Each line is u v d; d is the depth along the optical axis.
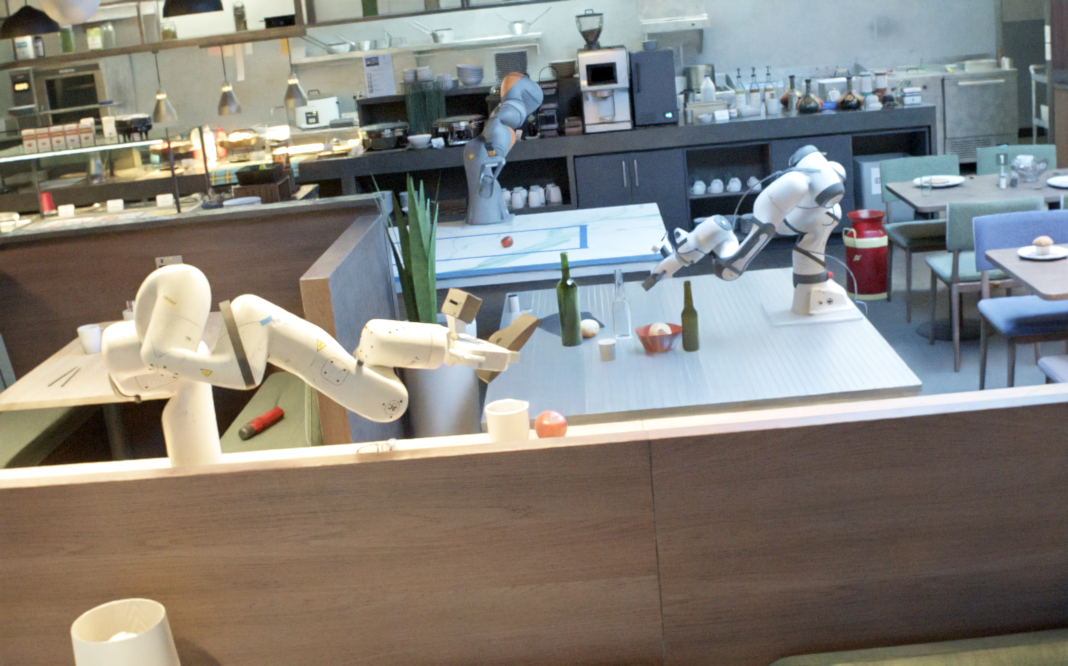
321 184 9.353
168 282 2.035
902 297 7.437
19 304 5.528
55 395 4.436
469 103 9.699
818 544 2.139
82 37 11.922
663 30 11.258
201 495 2.160
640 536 2.148
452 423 5.333
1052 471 2.091
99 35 9.663
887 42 11.651
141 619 2.114
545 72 11.851
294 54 11.660
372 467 2.135
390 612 2.202
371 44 11.846
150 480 2.157
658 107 8.881
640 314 4.826
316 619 2.211
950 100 10.983
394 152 8.884
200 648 2.235
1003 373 5.939
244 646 2.230
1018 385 5.754
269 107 12.030
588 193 8.874
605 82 8.673
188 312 2.018
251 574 2.194
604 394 3.945
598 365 4.246
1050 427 2.072
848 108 8.757
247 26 9.459
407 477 2.137
